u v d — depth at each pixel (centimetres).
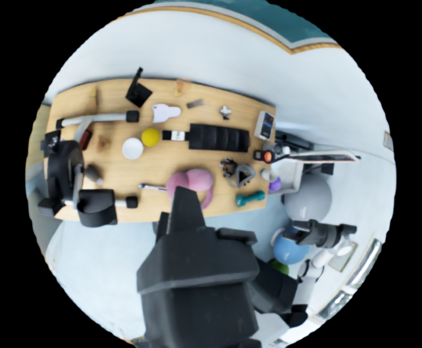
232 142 65.4
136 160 53.4
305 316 27.0
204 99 58.4
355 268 93.5
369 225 97.3
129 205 51.8
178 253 5.3
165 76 49.1
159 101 51.4
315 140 173.0
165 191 61.0
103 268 119.8
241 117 67.5
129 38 19.1
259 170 79.0
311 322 109.4
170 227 9.1
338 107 45.2
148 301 6.1
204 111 59.8
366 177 113.8
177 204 10.7
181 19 16.0
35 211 44.7
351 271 100.9
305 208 150.1
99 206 26.6
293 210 165.5
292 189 167.4
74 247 99.7
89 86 36.0
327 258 38.5
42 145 17.9
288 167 157.9
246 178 68.9
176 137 57.3
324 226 36.5
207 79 52.8
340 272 123.4
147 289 6.2
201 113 59.5
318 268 44.0
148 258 7.2
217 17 14.6
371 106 21.2
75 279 97.0
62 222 87.4
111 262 123.7
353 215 132.6
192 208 11.3
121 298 135.8
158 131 54.4
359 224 118.1
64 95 29.6
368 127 42.9
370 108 23.5
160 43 25.6
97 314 111.7
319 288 152.4
